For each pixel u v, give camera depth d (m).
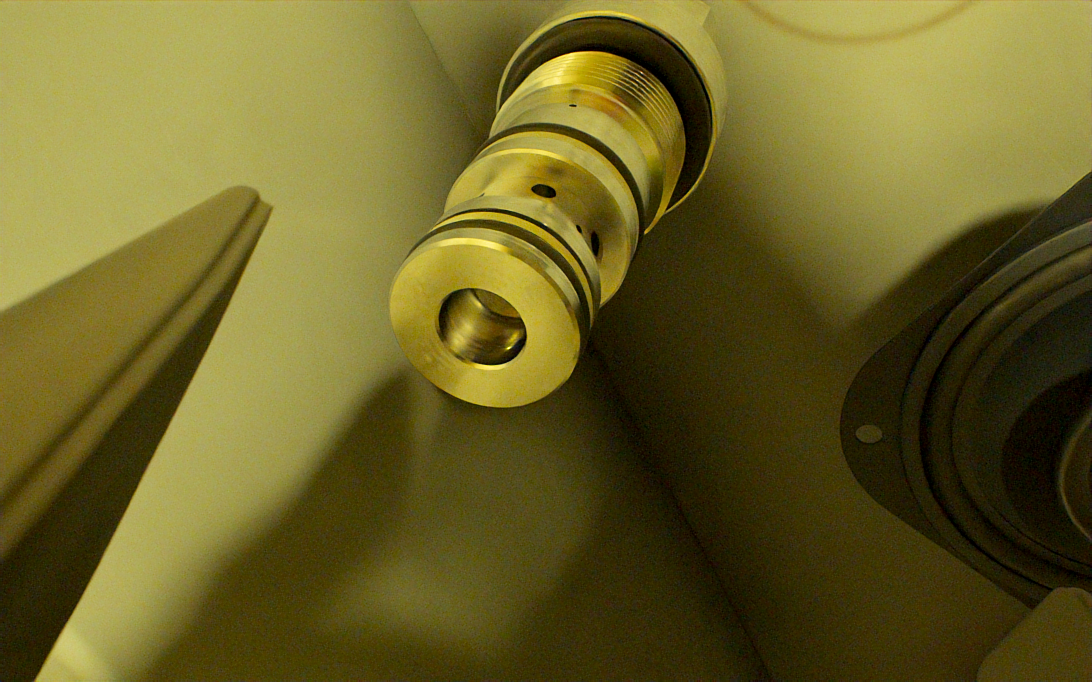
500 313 0.128
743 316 0.244
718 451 0.272
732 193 0.226
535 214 0.117
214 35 0.159
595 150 0.133
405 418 0.178
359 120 0.190
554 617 0.207
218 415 0.139
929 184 0.211
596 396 0.254
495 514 0.197
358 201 0.182
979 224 0.213
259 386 0.148
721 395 0.260
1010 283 0.170
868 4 0.194
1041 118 0.197
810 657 0.310
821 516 0.274
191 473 0.132
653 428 0.273
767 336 0.245
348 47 0.193
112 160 0.134
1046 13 0.186
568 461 0.231
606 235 0.132
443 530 0.180
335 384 0.163
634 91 0.148
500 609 0.190
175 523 0.128
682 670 0.258
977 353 0.179
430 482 0.180
